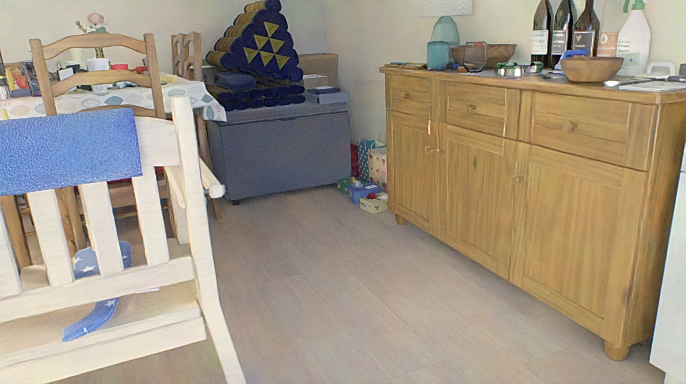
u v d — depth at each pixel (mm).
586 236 1465
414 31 2847
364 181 3117
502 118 1705
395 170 2466
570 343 1578
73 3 3271
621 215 1340
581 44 1700
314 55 3928
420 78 2117
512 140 1674
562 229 1544
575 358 1507
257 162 2960
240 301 1925
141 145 706
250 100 2930
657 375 1419
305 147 3055
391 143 2447
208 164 2705
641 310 1409
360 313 1803
